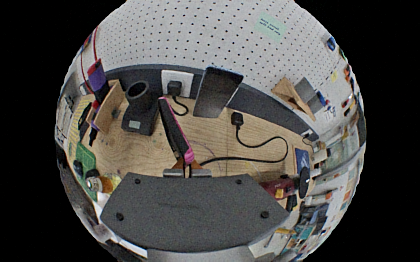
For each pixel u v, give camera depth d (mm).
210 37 139
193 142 248
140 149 200
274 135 354
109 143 167
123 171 162
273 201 51
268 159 298
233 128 301
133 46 114
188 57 191
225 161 253
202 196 62
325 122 297
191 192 66
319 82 131
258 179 259
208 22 100
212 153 252
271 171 284
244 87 243
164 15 59
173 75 204
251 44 140
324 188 805
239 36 128
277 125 389
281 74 192
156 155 208
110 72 139
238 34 123
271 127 366
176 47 160
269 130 354
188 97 290
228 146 272
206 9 63
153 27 85
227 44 153
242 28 105
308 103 188
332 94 113
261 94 260
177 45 155
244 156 275
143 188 56
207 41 149
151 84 232
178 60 197
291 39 75
